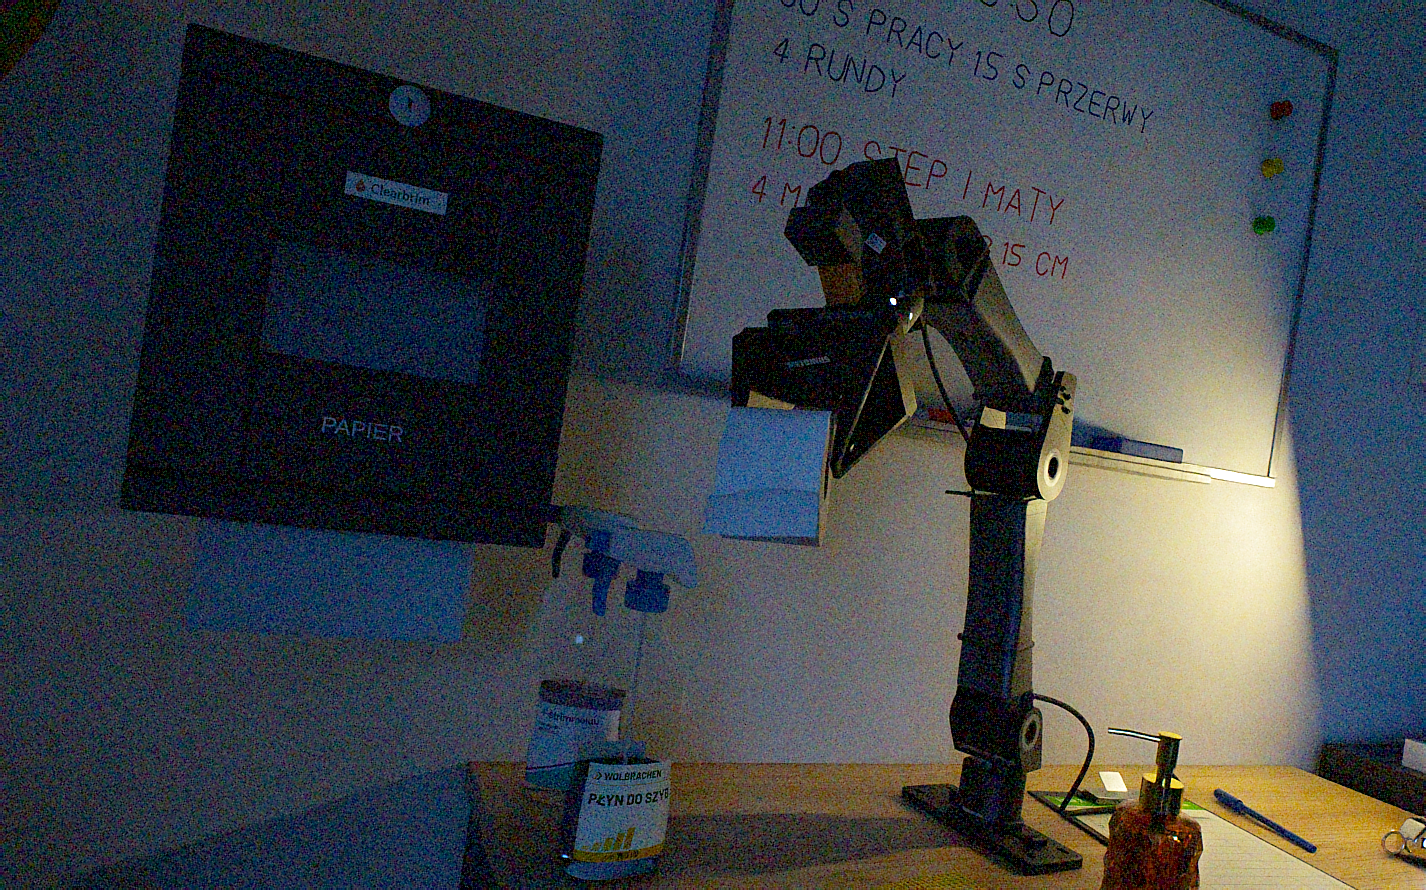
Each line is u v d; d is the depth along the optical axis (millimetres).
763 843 864
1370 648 1488
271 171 660
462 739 960
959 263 775
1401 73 1432
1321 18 1360
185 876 872
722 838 862
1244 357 1324
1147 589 1301
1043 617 1235
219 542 710
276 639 888
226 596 714
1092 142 1199
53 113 798
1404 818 1239
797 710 1104
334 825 918
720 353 1025
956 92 1118
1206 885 907
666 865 791
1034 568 932
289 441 675
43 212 799
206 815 875
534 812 858
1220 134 1281
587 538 742
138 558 841
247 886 892
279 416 671
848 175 682
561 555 902
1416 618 1527
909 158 1098
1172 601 1320
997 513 921
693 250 1003
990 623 935
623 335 997
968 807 962
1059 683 1252
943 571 1170
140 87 820
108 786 844
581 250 746
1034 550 927
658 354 1013
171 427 646
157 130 827
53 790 828
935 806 996
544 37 947
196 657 864
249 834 890
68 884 837
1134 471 1180
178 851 868
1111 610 1279
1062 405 911
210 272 649
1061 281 1194
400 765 938
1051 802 1087
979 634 944
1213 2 1257
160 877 864
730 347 1029
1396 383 1472
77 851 838
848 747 1134
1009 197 1156
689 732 1054
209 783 874
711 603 1054
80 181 808
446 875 962
